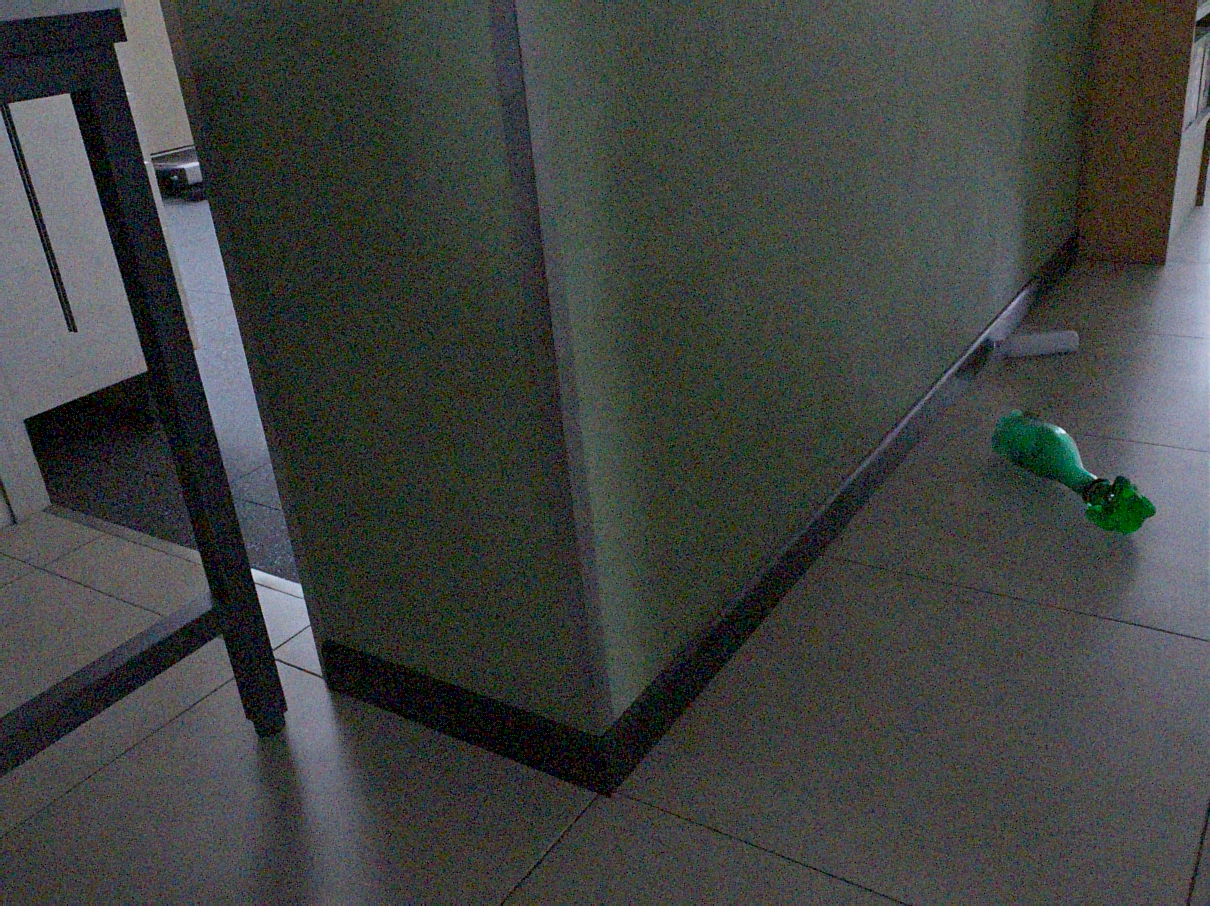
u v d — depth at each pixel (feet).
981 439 6.728
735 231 4.391
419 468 4.092
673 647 4.524
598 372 3.723
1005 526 5.753
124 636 5.573
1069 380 7.430
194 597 5.865
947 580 5.338
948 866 3.734
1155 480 6.053
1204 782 3.975
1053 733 4.284
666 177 3.888
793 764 4.262
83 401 8.919
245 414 8.302
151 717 4.926
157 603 5.844
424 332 3.788
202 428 4.161
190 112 4.017
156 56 18.798
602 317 3.690
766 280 4.702
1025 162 8.010
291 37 3.583
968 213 7.023
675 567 4.424
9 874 4.115
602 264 3.639
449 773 4.399
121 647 4.133
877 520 5.937
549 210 3.344
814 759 4.277
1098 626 4.887
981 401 7.248
